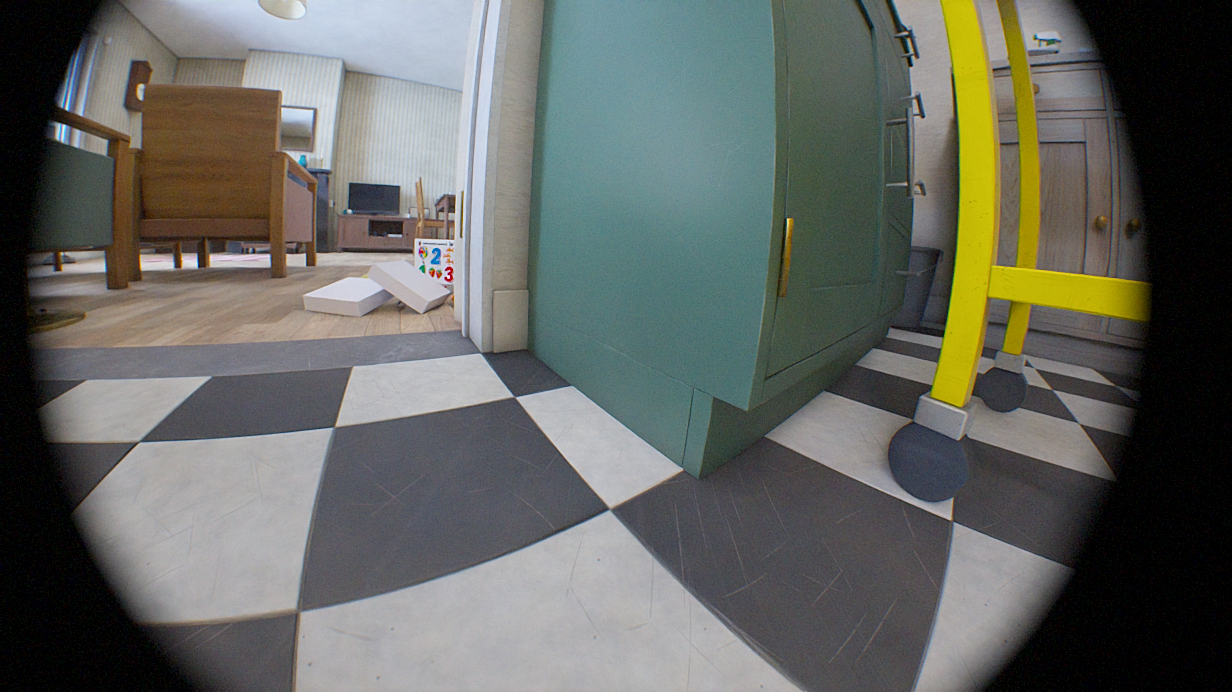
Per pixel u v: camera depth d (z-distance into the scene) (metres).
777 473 0.246
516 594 0.140
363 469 0.219
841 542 0.164
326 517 0.165
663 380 0.278
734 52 0.203
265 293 0.856
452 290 1.089
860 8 0.342
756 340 0.203
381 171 4.254
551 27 0.465
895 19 0.511
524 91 0.504
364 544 0.153
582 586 0.148
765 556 0.164
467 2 2.672
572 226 0.412
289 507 0.163
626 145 0.315
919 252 0.829
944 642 0.078
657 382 0.284
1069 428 0.207
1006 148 0.534
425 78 4.211
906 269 0.692
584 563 0.164
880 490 0.208
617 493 0.227
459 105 4.723
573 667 0.104
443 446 0.267
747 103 0.200
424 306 0.769
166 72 2.215
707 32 0.221
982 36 0.135
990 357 0.532
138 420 0.179
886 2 0.469
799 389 0.347
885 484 0.212
